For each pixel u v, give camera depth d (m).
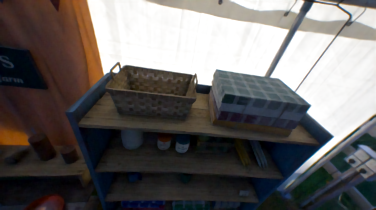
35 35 0.805
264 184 1.119
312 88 1.136
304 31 0.891
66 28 0.781
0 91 0.975
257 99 0.628
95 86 0.719
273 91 0.708
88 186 1.141
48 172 1.000
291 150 0.914
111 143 0.930
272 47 0.933
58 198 1.014
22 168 1.001
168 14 0.795
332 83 1.129
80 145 0.671
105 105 0.709
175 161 0.900
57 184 1.127
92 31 0.792
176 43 0.889
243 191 1.151
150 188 1.089
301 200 2.119
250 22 0.847
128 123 0.639
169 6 0.775
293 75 1.065
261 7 0.811
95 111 0.666
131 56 0.922
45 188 1.100
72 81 0.962
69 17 0.759
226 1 0.779
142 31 0.843
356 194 2.166
